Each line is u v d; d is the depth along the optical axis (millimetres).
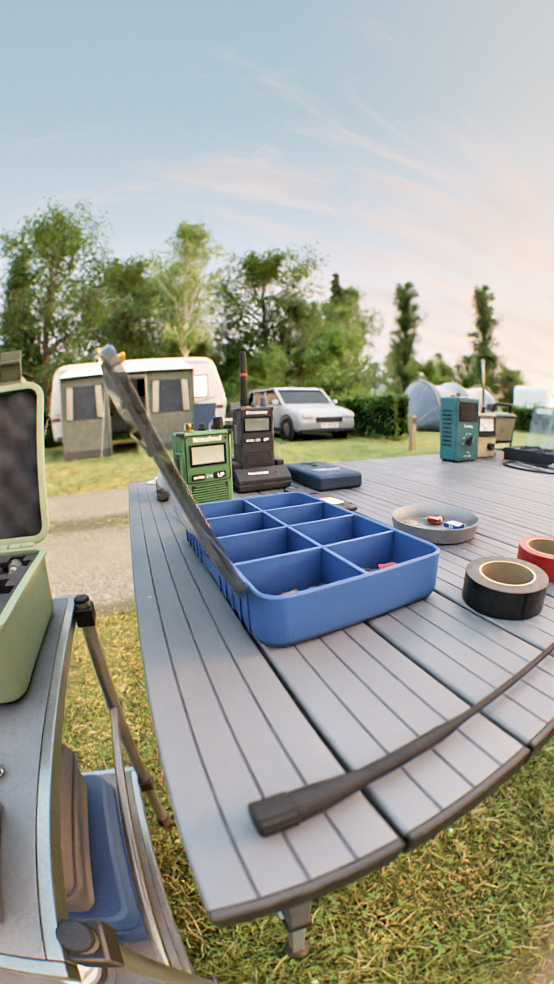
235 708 145
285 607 180
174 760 114
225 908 57
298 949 288
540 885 311
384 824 85
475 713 122
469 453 833
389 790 98
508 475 657
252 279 26501
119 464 6506
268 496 395
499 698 133
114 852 295
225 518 323
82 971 117
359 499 503
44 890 95
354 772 100
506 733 116
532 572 211
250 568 226
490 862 423
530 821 489
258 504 391
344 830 84
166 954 139
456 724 116
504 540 323
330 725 133
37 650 325
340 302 42827
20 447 436
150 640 194
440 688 148
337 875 68
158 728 130
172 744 122
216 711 142
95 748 791
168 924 258
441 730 113
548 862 362
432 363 21489
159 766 767
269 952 297
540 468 713
